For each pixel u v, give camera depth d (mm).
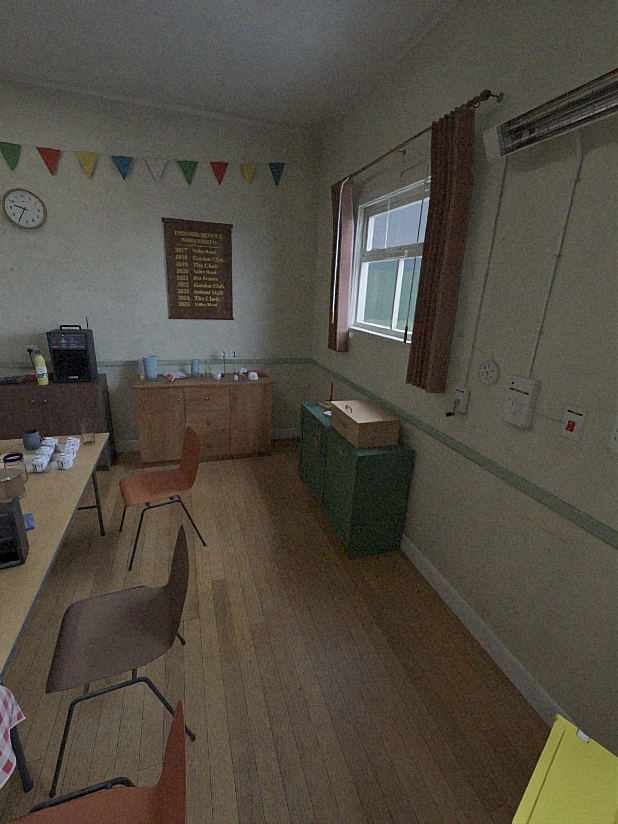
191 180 3412
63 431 3291
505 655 1809
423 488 2393
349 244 3002
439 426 2207
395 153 2478
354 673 1785
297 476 3621
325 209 3669
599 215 1313
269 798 1335
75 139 3067
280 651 1875
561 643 1543
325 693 1691
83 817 949
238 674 1755
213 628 1983
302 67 2559
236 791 1349
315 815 1298
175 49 2429
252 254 3773
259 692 1682
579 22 1340
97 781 1358
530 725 1604
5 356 3376
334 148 3389
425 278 2017
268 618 2058
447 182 1837
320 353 4028
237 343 4001
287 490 3363
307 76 2665
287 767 1424
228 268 3724
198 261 3618
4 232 3106
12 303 3272
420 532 2452
